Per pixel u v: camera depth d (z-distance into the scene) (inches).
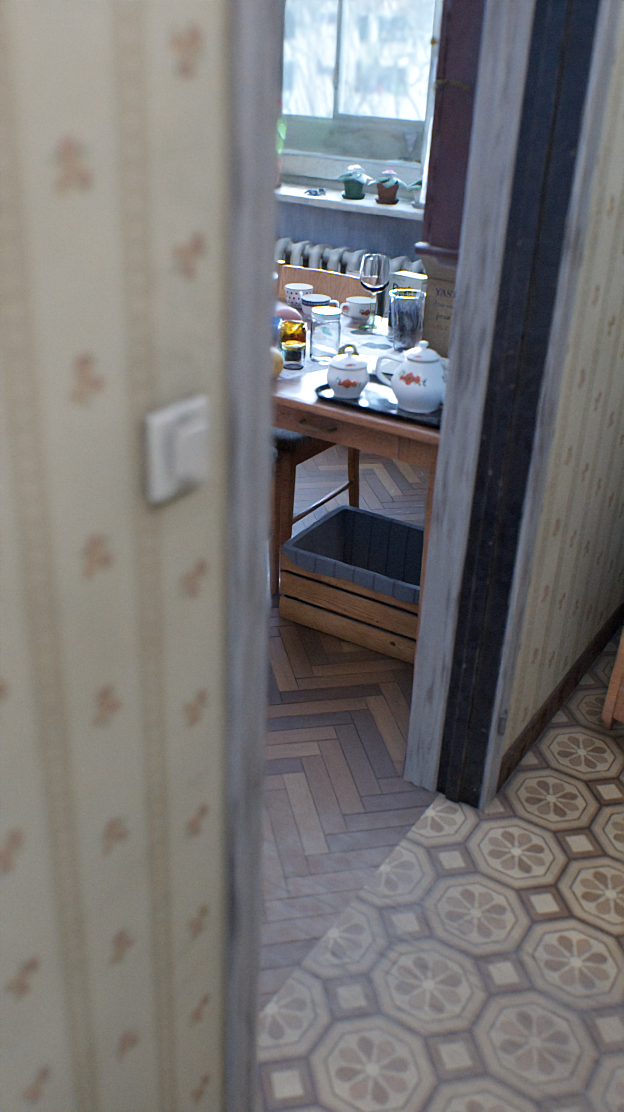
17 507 30.84
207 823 46.66
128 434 34.25
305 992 69.37
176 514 37.86
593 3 58.99
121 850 41.15
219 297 36.36
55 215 28.88
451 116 70.59
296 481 148.22
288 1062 64.61
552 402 70.91
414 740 87.44
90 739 37.27
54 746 35.61
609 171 68.79
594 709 100.27
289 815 84.98
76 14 27.52
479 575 77.22
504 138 64.45
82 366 31.50
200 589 40.66
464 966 71.84
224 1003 53.85
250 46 33.01
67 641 34.60
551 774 91.10
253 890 51.85
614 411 87.89
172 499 37.38
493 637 79.17
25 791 34.96
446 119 70.86
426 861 80.85
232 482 40.10
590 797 88.52
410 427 85.01
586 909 77.04
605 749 94.64
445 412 73.92
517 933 74.69
